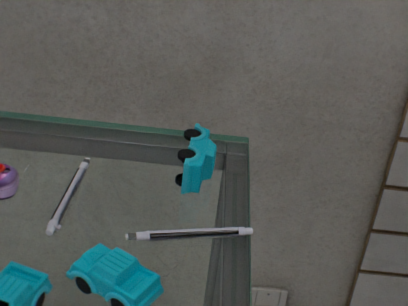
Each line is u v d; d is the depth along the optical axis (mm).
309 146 1299
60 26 1175
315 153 1307
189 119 1270
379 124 1273
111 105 1256
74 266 634
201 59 1206
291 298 1508
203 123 1275
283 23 1169
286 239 1420
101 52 1200
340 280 1479
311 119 1268
